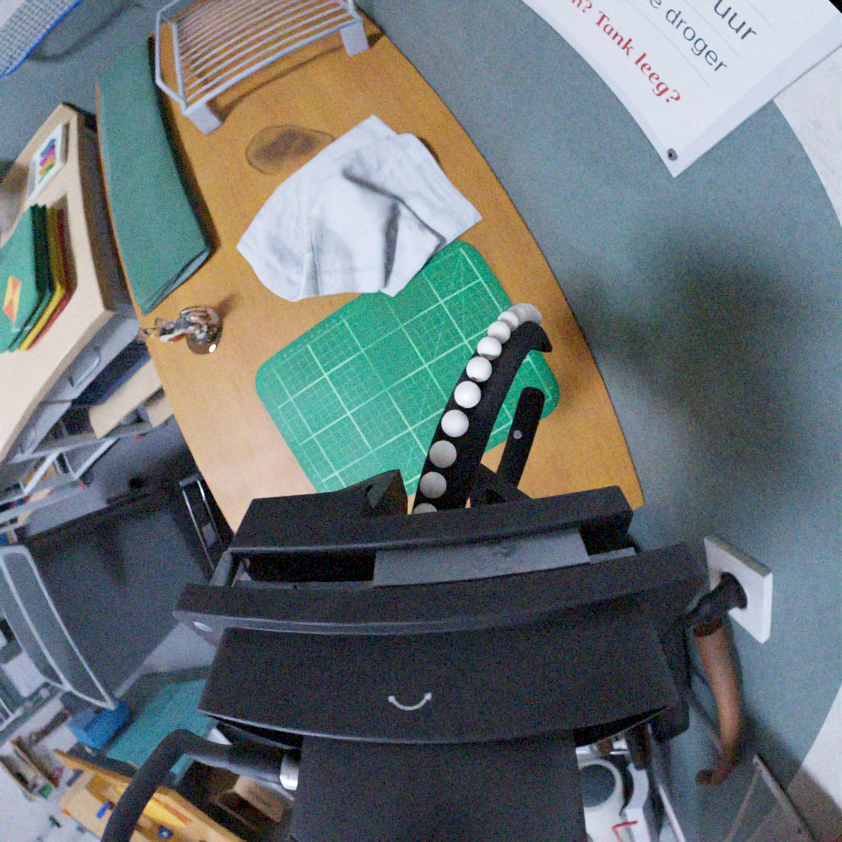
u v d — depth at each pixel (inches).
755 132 2.75
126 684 67.50
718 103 2.92
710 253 5.42
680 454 10.25
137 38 11.87
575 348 14.05
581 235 10.09
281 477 15.87
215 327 15.02
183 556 41.99
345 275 13.56
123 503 44.69
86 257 15.93
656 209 6.25
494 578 2.29
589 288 11.54
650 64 3.49
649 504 14.43
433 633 2.05
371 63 12.54
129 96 12.26
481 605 2.01
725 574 8.54
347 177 12.32
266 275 14.03
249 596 2.32
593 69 4.89
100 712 38.92
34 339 16.43
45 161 14.66
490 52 7.39
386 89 12.79
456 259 13.83
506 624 2.00
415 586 2.22
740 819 4.53
